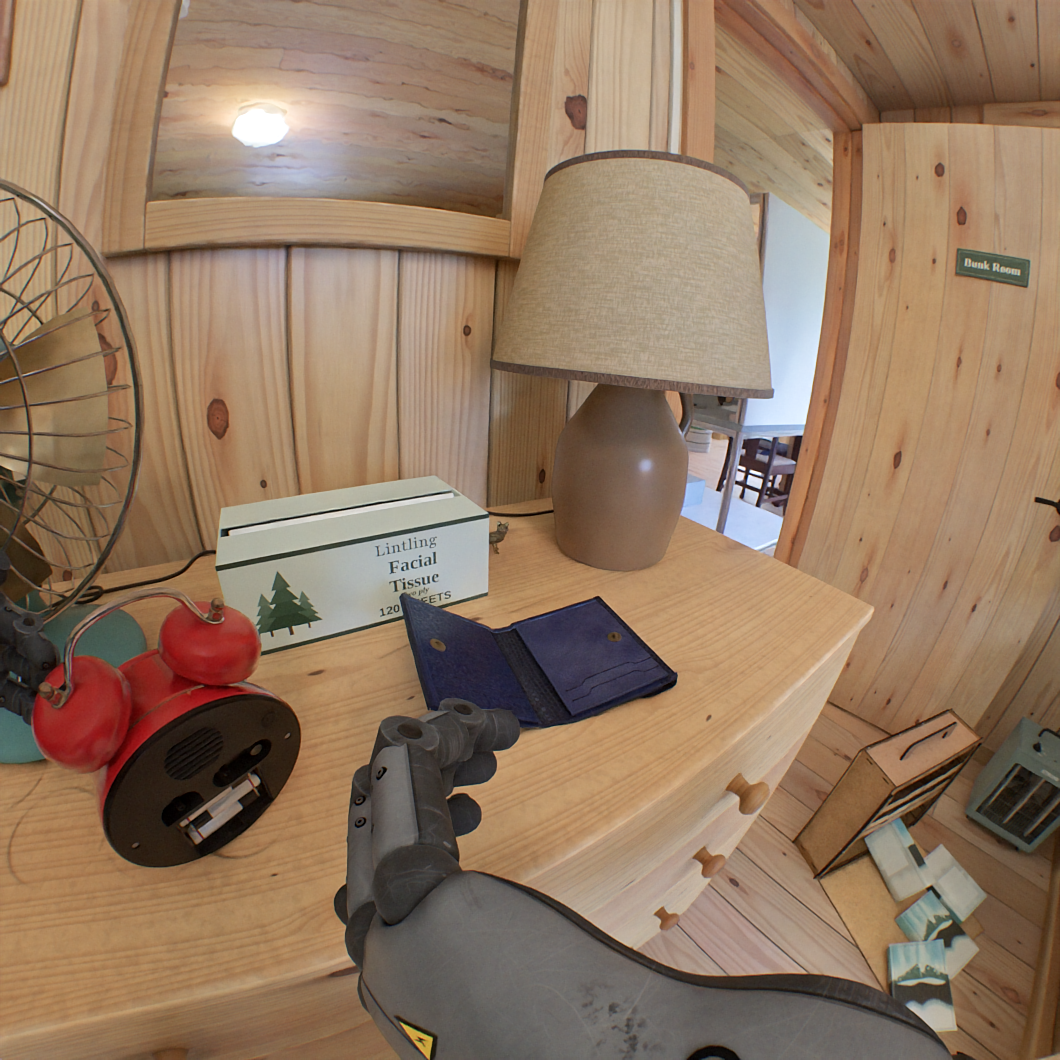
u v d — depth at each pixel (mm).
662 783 231
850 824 739
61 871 108
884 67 721
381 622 360
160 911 115
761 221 1425
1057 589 823
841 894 730
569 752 253
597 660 323
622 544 457
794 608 416
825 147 1339
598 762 246
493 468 644
